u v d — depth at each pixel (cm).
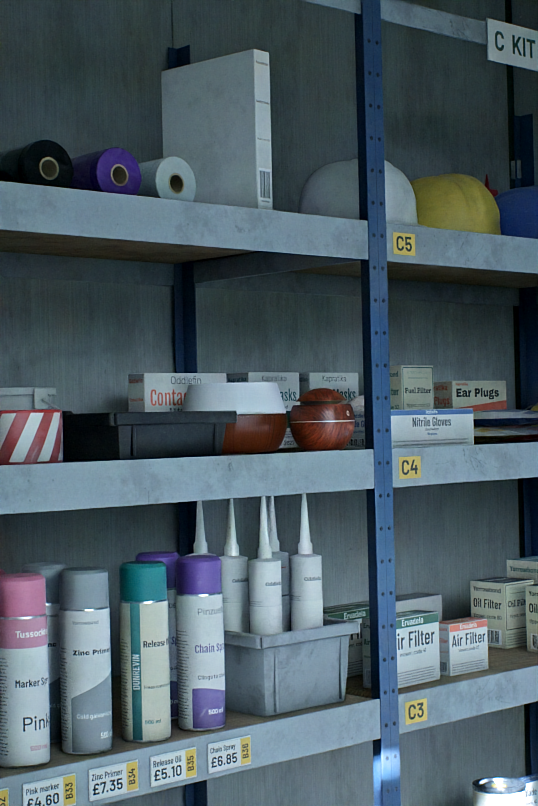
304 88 282.2
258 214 206.1
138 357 253.3
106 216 188.4
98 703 188.2
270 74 276.3
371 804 288.9
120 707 219.0
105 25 250.6
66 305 243.5
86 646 187.7
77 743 187.6
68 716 188.2
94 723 187.8
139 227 191.9
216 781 262.3
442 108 309.4
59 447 186.7
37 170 188.0
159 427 197.3
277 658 209.6
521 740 321.1
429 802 300.3
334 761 282.4
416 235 228.4
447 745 304.6
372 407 220.7
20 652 181.2
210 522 263.2
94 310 247.3
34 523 238.1
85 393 245.6
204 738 196.8
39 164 188.2
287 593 225.1
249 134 210.3
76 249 232.3
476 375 314.4
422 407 281.1
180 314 257.6
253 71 209.8
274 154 276.4
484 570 314.3
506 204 274.0
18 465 178.4
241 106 211.3
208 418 202.0
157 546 254.9
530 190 273.0
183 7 262.4
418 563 300.2
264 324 273.4
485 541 314.8
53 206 182.9
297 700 212.8
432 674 235.0
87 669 187.7
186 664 201.3
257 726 203.2
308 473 211.2
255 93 209.8
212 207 200.5
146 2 256.8
